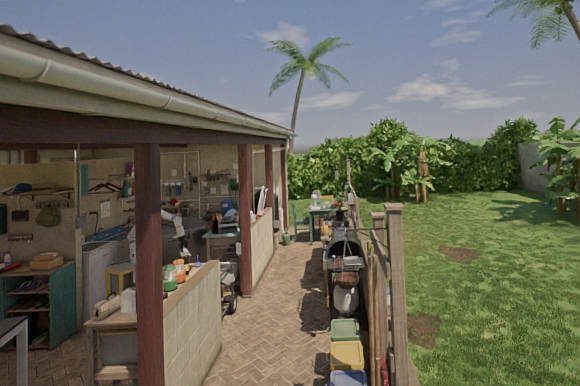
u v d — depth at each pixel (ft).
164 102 6.007
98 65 4.852
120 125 6.269
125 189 18.215
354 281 5.141
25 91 3.674
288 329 12.211
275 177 27.010
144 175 7.195
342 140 44.013
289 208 35.824
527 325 11.735
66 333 12.110
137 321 7.089
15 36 3.663
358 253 12.511
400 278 5.194
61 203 12.666
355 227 16.452
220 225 16.856
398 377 5.143
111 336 7.750
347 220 18.033
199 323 9.449
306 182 41.624
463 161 42.855
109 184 16.272
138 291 7.110
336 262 11.622
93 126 5.561
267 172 20.865
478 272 16.759
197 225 16.096
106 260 14.076
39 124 4.539
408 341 11.140
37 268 11.695
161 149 27.053
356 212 14.846
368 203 37.259
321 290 15.357
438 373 9.543
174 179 26.971
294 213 23.616
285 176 27.002
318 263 18.889
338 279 5.387
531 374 9.352
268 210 19.751
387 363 7.155
